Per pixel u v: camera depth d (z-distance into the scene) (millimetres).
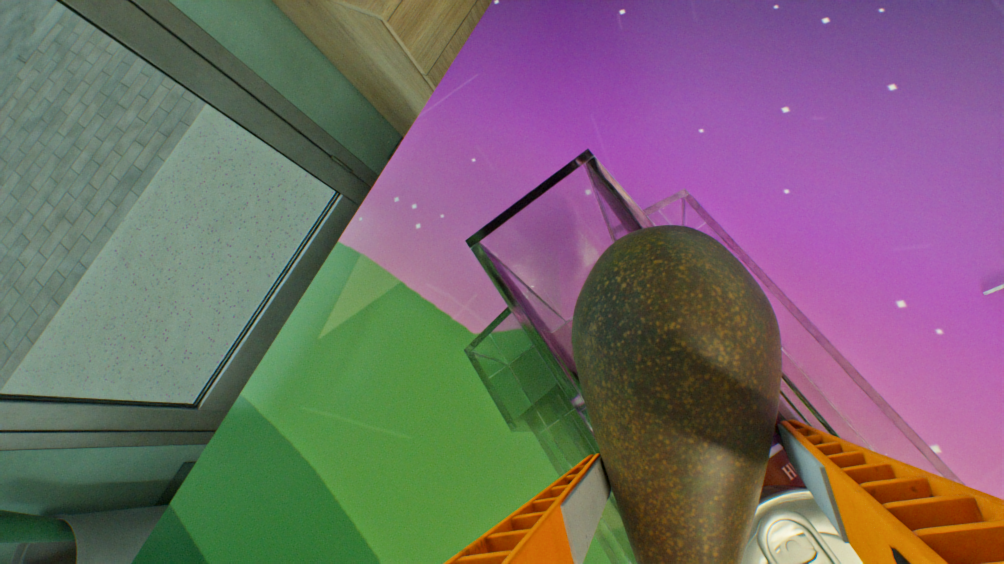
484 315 561
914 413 421
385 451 550
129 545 1296
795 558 192
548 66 631
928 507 75
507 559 90
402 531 519
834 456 108
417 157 651
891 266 456
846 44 527
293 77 1295
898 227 464
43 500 1276
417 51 989
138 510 1396
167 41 1041
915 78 497
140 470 1472
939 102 484
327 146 1481
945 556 65
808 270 476
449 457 527
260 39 1186
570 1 650
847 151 496
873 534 80
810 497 198
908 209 466
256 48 1188
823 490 108
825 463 104
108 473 1391
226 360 1561
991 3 496
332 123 1456
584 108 598
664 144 555
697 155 541
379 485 541
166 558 593
